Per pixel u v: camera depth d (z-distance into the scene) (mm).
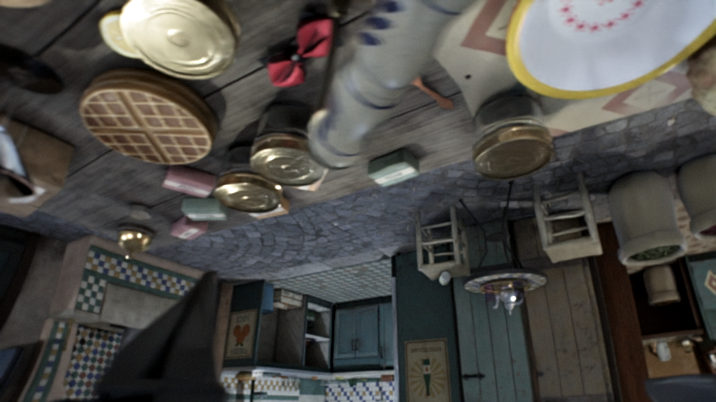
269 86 528
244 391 4281
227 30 347
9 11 421
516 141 498
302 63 463
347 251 3493
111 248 3200
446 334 3036
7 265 2873
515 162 543
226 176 603
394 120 592
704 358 3674
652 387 323
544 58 447
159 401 158
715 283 3446
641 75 444
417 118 588
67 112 565
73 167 702
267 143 515
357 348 4849
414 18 137
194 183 702
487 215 2824
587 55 458
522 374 2430
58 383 2928
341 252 3515
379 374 4606
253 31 451
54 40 457
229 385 4130
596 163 2213
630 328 2624
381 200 2598
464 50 475
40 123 586
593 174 2319
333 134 198
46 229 3023
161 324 195
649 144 2047
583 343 2388
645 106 562
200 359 177
